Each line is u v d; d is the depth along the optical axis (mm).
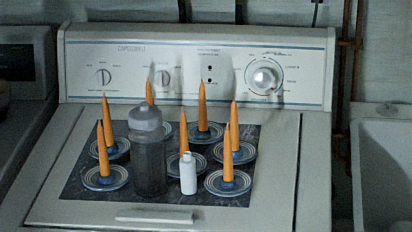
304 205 1597
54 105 1977
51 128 1809
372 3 2011
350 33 2063
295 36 1864
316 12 1926
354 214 1698
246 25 1907
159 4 2020
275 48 1863
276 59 1874
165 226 1514
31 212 1531
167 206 1567
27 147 1797
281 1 2012
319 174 1692
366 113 2066
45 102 1916
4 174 1658
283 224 1536
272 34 1866
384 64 2115
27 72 1892
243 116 1875
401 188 2144
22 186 1611
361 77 2140
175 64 1879
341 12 2028
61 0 2011
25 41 1860
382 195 2157
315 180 1672
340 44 2047
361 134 2051
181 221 1488
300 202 1605
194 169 1572
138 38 1857
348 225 2370
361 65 2118
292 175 1677
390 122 2038
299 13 2032
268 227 1526
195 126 1802
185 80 1894
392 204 2172
